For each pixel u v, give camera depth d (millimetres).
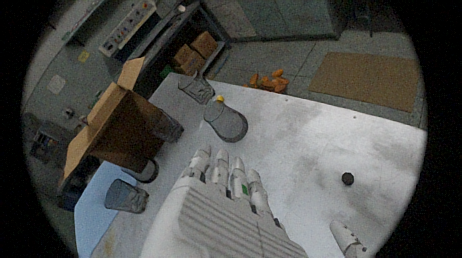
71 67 1869
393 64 1021
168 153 561
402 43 1043
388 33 1152
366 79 1099
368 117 275
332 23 1299
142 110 537
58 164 1875
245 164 373
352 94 1111
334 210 186
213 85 615
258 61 1927
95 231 578
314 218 194
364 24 1332
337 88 1200
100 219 598
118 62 2174
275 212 288
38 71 1647
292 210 213
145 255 52
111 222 550
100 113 708
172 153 548
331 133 301
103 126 403
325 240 175
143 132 554
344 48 1343
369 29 1186
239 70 2051
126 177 635
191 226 58
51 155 1644
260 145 375
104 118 722
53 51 1700
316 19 1347
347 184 191
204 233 58
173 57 2179
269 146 361
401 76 954
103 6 1883
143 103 534
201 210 68
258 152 369
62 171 1893
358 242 99
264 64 1838
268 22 1702
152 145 583
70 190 1898
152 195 499
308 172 291
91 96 2087
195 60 2281
